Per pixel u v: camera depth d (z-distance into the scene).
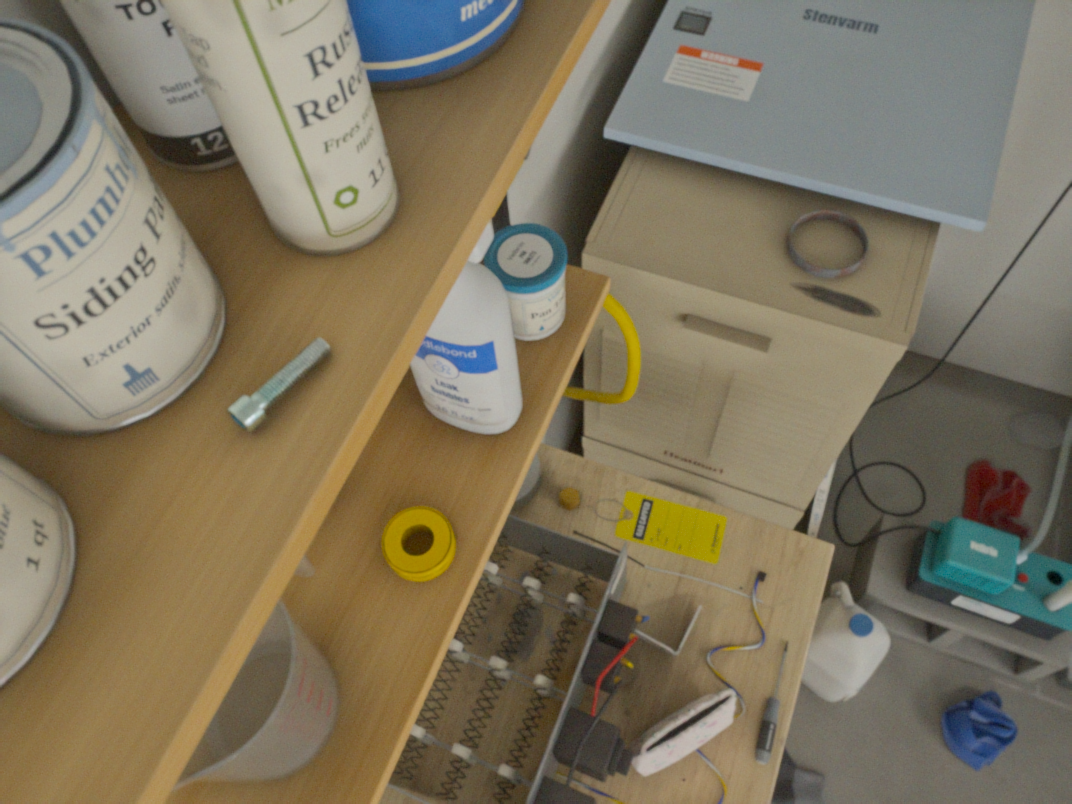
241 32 0.299
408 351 0.389
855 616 1.619
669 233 1.168
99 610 0.327
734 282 1.123
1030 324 1.997
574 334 0.761
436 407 0.702
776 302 1.104
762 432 1.374
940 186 1.136
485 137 0.440
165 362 0.354
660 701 1.025
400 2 0.414
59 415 0.349
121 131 0.315
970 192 1.128
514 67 0.465
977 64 1.243
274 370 0.377
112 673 0.316
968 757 1.745
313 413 0.365
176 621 0.324
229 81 0.319
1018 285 1.912
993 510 2.002
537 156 1.176
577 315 0.771
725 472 1.553
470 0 0.431
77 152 0.278
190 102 0.402
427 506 0.687
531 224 0.716
